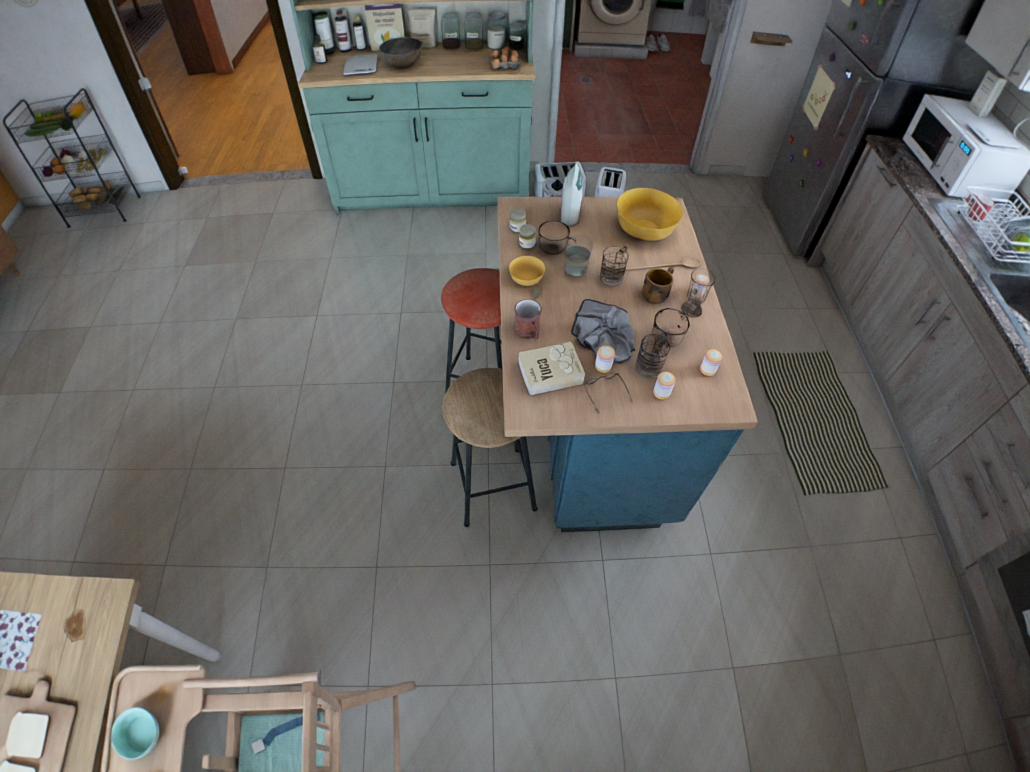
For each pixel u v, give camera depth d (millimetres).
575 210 2042
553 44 3082
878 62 2330
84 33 2742
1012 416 1867
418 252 3314
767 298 3159
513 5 2871
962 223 2216
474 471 2516
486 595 2208
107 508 2361
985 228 2094
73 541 2264
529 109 2970
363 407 2696
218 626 2101
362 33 2897
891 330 2593
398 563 2274
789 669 2044
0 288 3166
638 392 1673
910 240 2408
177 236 3408
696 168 3795
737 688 2009
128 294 3117
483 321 2165
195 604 2145
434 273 3214
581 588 2229
